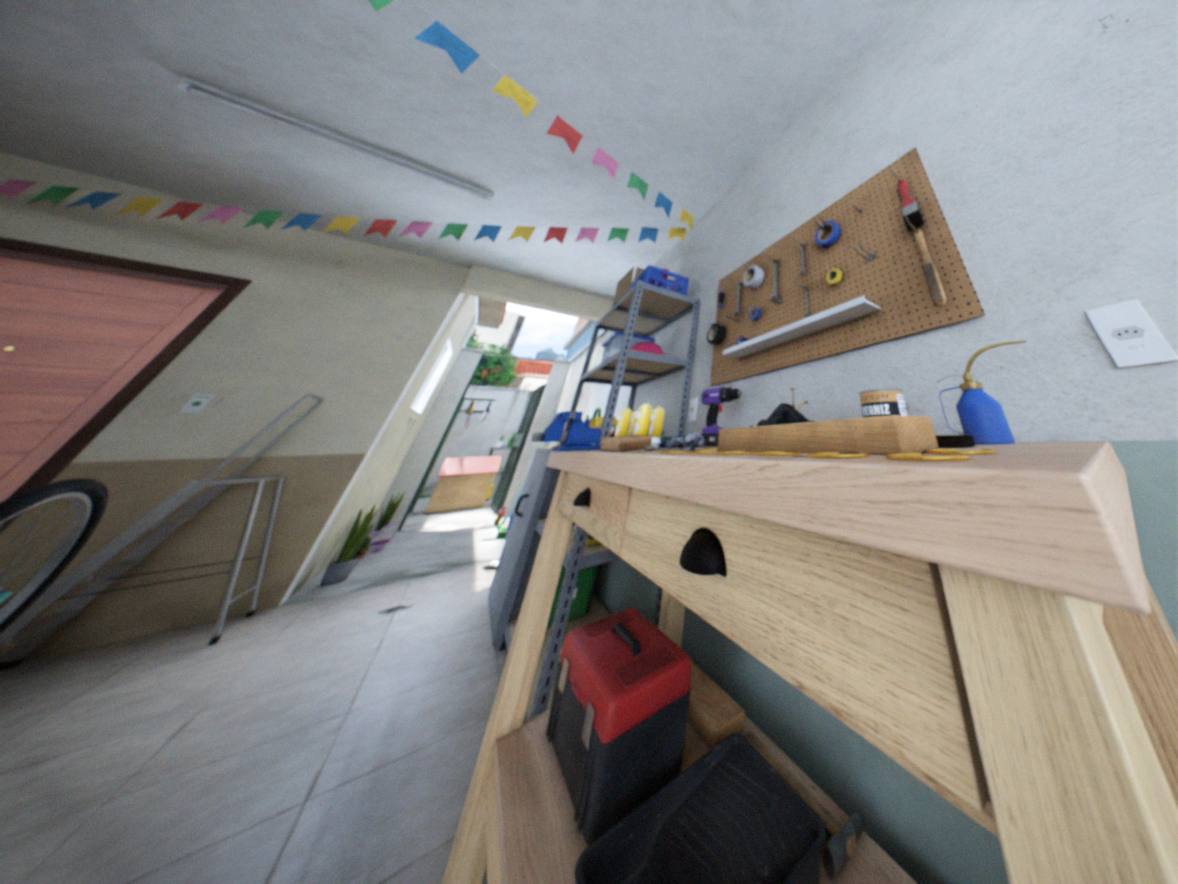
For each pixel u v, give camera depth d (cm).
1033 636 16.0
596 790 56.3
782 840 49.9
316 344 237.3
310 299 243.2
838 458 27.4
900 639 21.0
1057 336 61.7
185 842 76.3
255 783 89.5
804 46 146.1
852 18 136.8
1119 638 38.9
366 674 131.9
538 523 167.6
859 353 95.7
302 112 168.4
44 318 181.3
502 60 148.2
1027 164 76.4
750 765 61.1
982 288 75.0
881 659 21.4
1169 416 48.5
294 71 150.2
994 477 16.0
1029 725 15.2
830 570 26.1
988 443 51.3
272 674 133.5
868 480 20.9
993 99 89.1
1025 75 84.1
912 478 18.9
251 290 226.6
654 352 174.7
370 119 172.9
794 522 24.2
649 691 65.8
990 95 90.2
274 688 125.5
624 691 63.9
